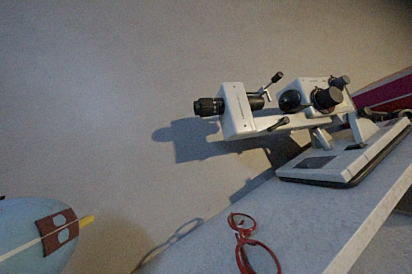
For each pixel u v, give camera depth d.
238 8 0.524
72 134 0.277
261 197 0.282
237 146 0.362
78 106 0.294
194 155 0.327
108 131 0.295
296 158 0.334
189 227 0.283
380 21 0.834
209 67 0.411
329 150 0.284
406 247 0.221
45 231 0.134
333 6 0.732
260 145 0.380
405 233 0.239
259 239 0.178
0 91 0.267
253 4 0.556
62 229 0.150
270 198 0.262
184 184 0.303
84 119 0.290
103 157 0.279
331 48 0.611
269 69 0.474
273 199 0.254
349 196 0.177
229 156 0.348
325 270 0.114
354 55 0.644
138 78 0.345
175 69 0.380
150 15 0.410
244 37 0.487
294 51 0.537
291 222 0.181
